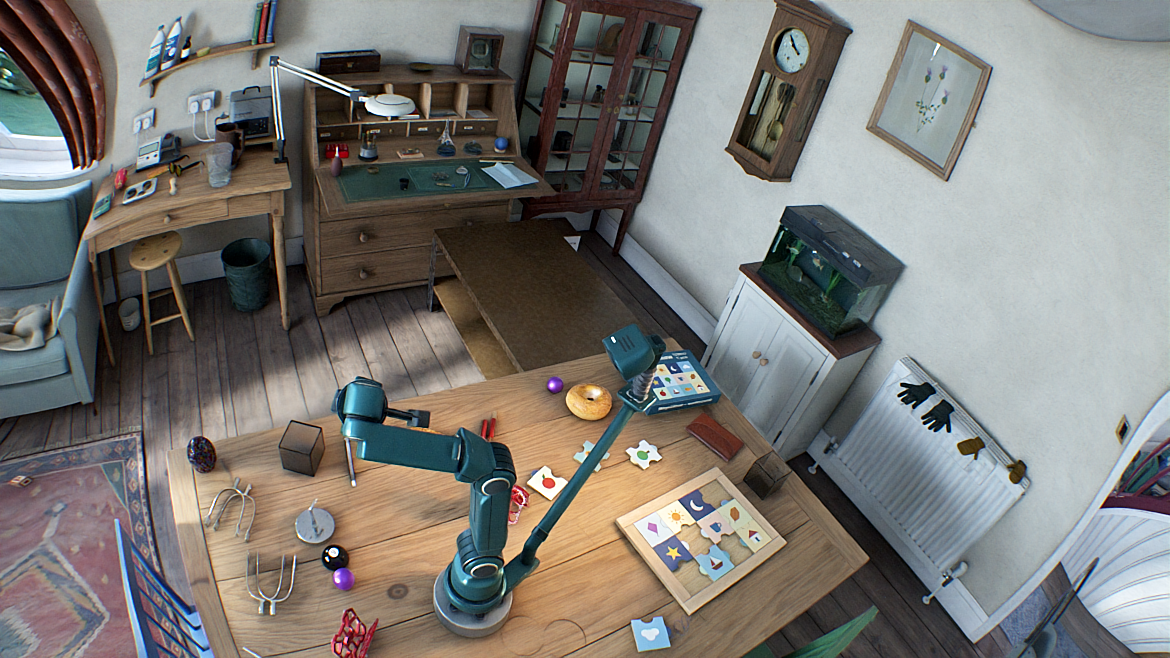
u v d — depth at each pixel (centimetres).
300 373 230.5
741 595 119.5
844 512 246.4
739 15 259.1
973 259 190.7
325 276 248.9
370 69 230.8
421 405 139.5
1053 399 167.0
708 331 316.9
